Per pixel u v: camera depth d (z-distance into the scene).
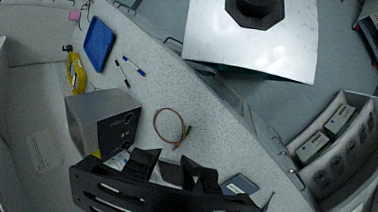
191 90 0.286
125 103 0.319
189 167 0.131
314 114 0.826
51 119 0.379
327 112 0.672
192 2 0.358
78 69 0.442
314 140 0.706
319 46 0.670
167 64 0.293
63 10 0.349
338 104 0.606
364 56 0.384
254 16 0.291
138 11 1.271
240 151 0.273
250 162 0.269
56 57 0.529
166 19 1.167
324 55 0.667
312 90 0.799
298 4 0.224
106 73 0.399
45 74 0.444
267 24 0.286
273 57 0.313
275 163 0.245
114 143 0.301
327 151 0.457
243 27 0.325
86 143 0.203
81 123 0.180
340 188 0.379
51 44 0.429
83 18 0.429
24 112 0.246
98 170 0.065
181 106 0.305
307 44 0.254
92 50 0.416
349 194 0.261
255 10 0.254
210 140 0.296
